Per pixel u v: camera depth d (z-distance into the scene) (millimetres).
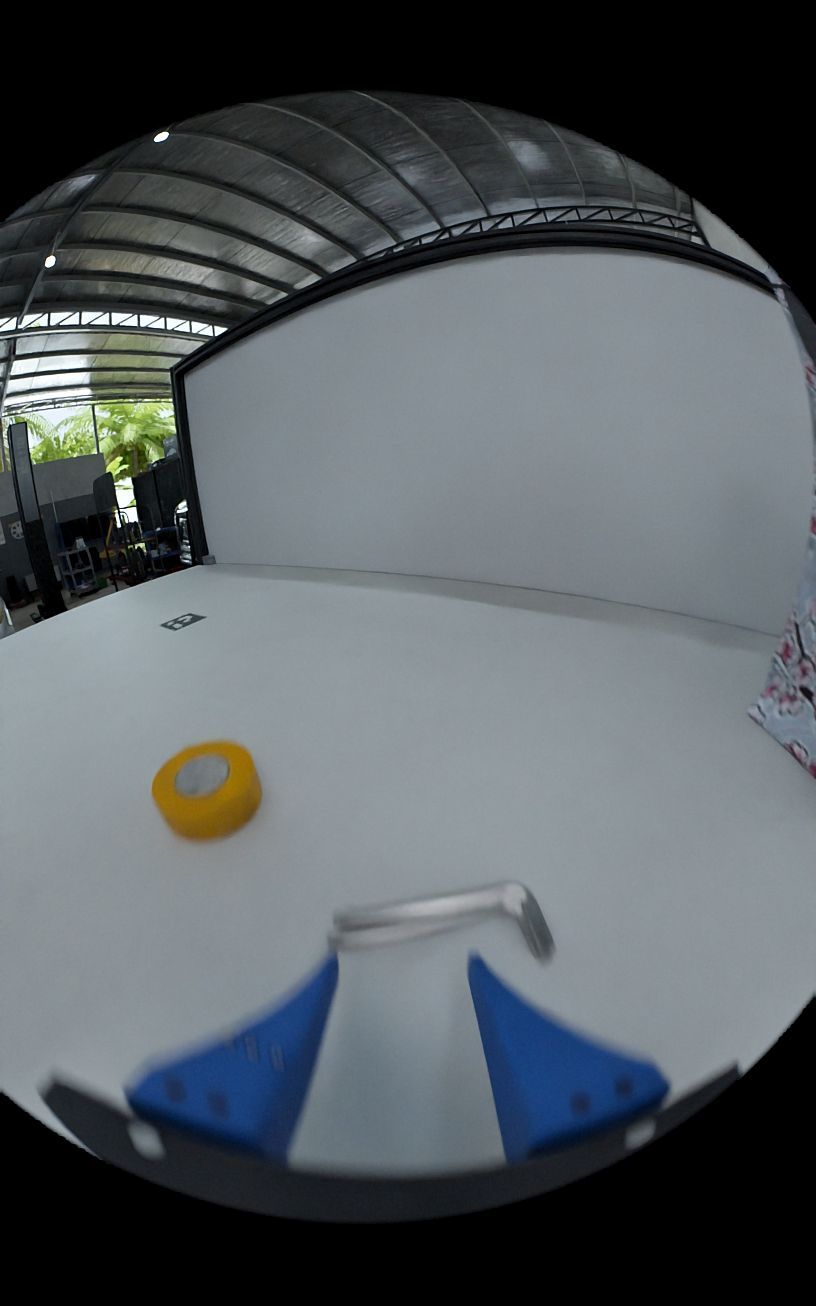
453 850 168
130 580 3348
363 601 547
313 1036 67
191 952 122
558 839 164
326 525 738
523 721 258
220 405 752
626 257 234
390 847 174
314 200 2734
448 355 462
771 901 86
